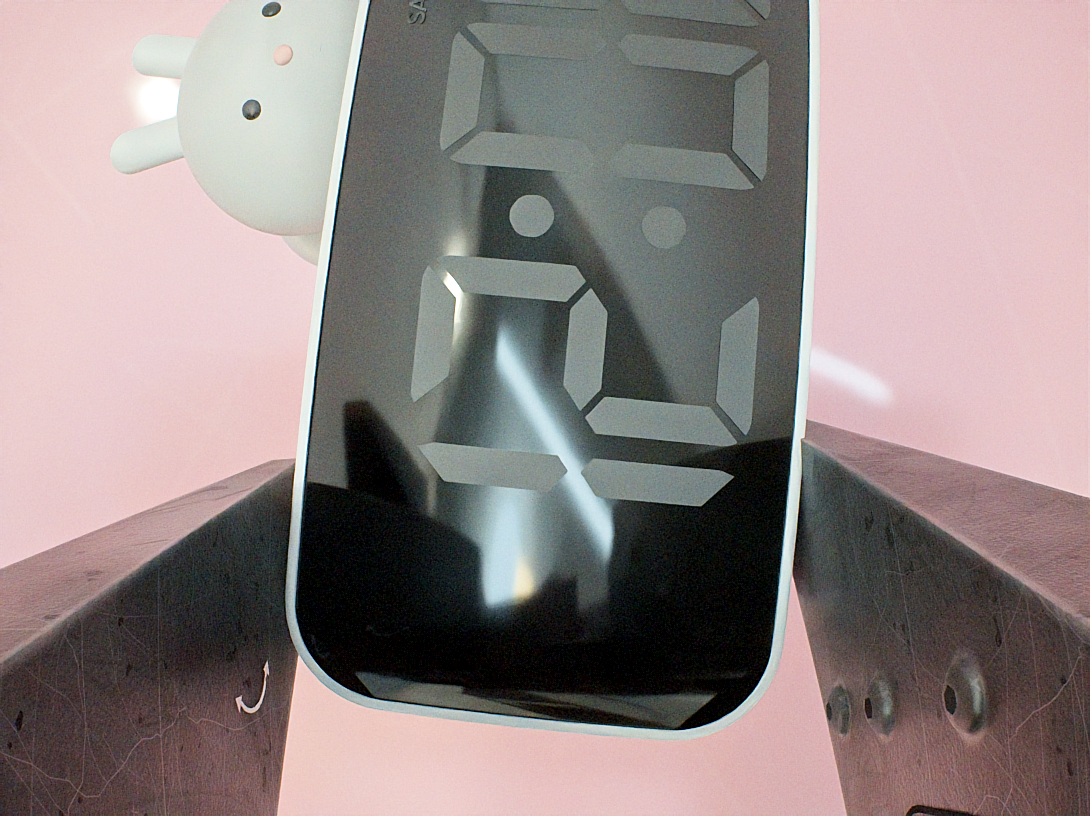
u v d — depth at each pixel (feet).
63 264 0.814
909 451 0.302
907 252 0.795
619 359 0.352
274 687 0.328
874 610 0.263
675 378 0.350
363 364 0.357
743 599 0.343
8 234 0.812
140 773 0.212
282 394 0.822
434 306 0.356
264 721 0.312
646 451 0.349
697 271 0.352
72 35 0.790
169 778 0.229
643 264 0.354
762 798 0.855
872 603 0.265
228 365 0.821
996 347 0.802
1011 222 0.789
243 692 0.296
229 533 0.301
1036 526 0.199
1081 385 0.803
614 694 0.343
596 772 0.855
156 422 0.828
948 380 0.807
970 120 0.780
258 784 0.296
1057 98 0.774
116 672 0.210
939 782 0.206
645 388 0.350
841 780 0.300
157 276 0.814
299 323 0.815
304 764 0.862
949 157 0.784
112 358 0.823
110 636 0.209
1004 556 0.181
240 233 0.808
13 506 0.842
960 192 0.788
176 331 0.819
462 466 0.352
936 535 0.211
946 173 0.786
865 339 0.805
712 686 0.342
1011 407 0.808
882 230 0.794
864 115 0.783
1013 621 0.168
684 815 0.858
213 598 0.281
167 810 0.223
